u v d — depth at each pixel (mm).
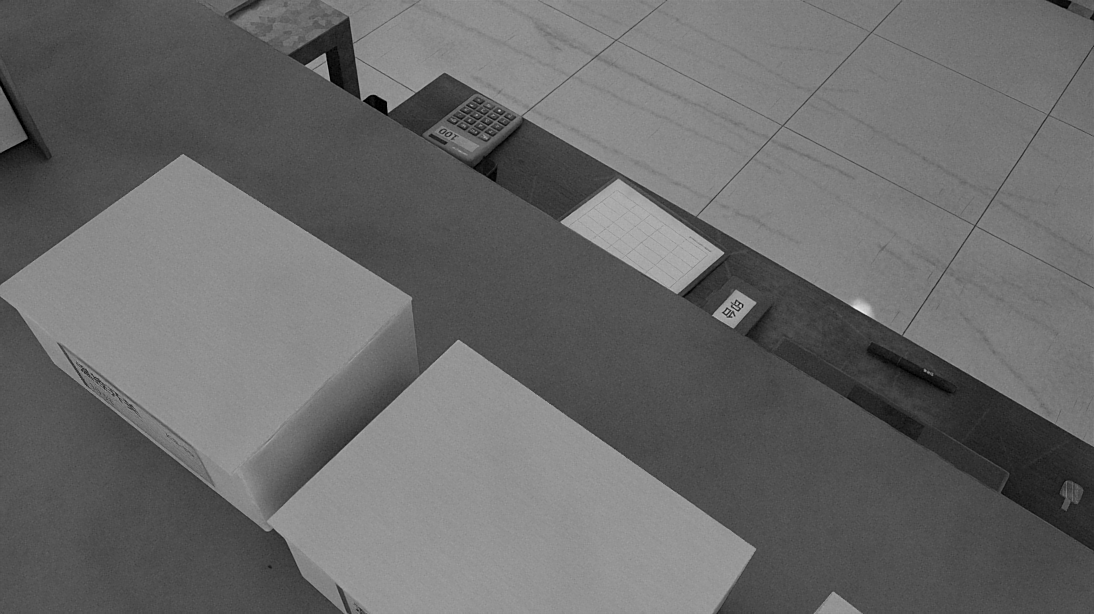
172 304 358
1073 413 2102
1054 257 2395
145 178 475
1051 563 370
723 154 2569
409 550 302
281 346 349
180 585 348
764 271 1334
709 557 306
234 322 354
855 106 2724
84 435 384
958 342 2211
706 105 2692
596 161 1456
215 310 357
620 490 319
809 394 414
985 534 377
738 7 2997
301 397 336
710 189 2483
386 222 465
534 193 1407
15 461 376
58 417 389
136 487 371
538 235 464
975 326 2243
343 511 310
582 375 415
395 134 504
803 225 2419
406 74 2711
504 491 317
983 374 2157
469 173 489
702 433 400
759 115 2677
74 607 341
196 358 344
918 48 2914
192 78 524
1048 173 2590
